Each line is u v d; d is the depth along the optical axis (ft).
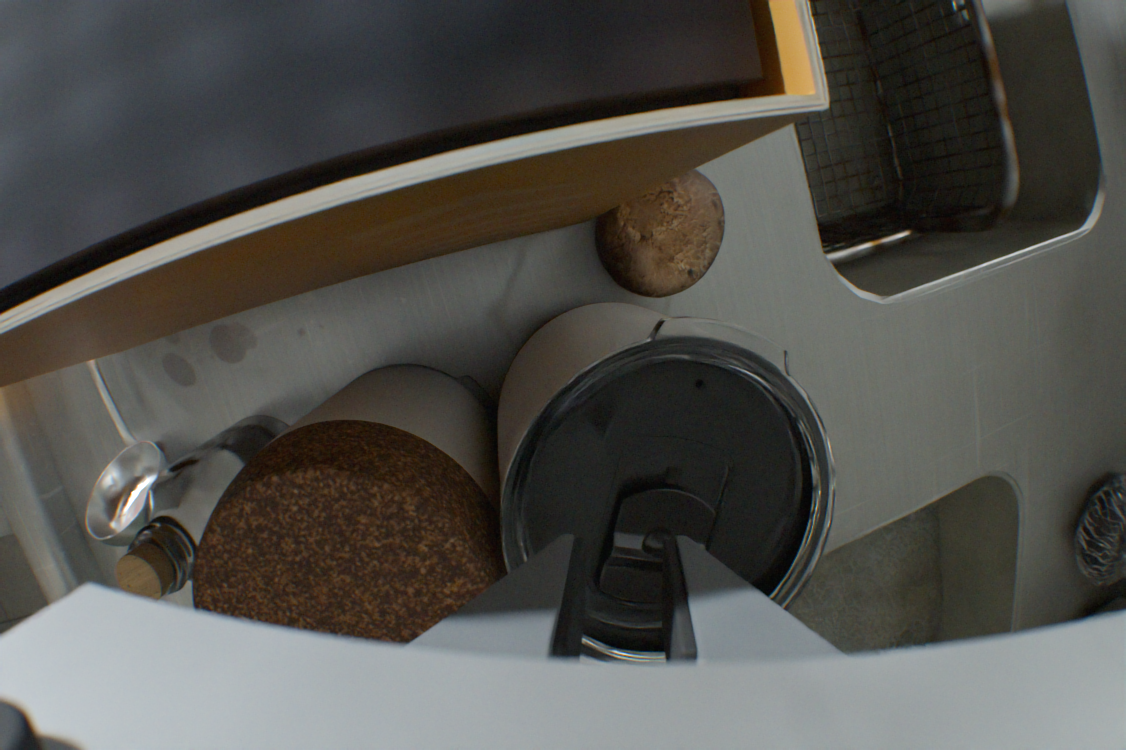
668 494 0.429
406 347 0.721
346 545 0.374
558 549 0.292
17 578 3.389
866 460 0.847
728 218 0.746
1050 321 0.859
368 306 0.705
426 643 0.201
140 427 0.686
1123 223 0.852
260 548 0.366
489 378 0.743
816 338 0.795
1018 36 0.904
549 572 0.265
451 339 0.727
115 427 0.680
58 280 0.177
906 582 1.232
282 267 0.285
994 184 1.092
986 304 0.830
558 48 0.171
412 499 0.376
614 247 0.654
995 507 1.005
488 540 0.420
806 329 0.791
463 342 0.730
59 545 0.640
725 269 0.758
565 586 0.258
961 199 1.240
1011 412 0.879
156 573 0.400
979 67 1.042
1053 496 0.940
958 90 1.131
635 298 0.749
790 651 0.192
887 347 0.815
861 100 1.393
